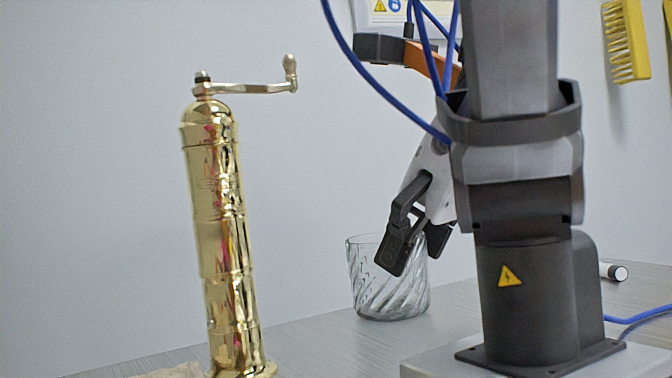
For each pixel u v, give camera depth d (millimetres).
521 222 400
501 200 395
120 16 807
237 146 481
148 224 826
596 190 1214
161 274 835
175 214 842
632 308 557
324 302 946
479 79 337
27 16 758
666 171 1310
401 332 563
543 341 394
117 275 809
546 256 390
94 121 794
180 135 472
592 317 423
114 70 805
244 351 476
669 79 1312
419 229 557
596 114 1212
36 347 766
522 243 391
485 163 380
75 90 784
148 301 827
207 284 475
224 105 475
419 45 586
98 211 797
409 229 552
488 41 319
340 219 957
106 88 800
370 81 378
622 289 624
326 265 947
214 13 864
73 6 782
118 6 806
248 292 481
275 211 908
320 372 483
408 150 1013
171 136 839
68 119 780
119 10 807
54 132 773
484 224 406
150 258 828
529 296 392
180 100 844
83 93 788
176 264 844
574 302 409
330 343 554
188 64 848
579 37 1189
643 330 495
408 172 549
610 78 1229
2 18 746
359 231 973
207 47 860
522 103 345
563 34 1170
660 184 1302
